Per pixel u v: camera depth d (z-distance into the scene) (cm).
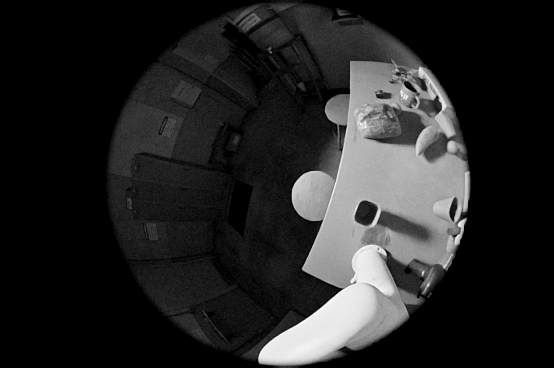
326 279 31.0
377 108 22.1
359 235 29.0
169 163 98.1
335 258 31.5
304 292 96.3
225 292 127.3
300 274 104.8
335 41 39.0
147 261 68.0
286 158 138.8
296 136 135.5
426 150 17.7
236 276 167.7
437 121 11.8
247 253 155.1
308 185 69.1
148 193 74.8
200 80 106.6
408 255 17.2
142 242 71.1
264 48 46.0
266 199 146.8
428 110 14.2
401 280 15.3
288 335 5.3
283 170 138.6
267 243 136.3
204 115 148.4
